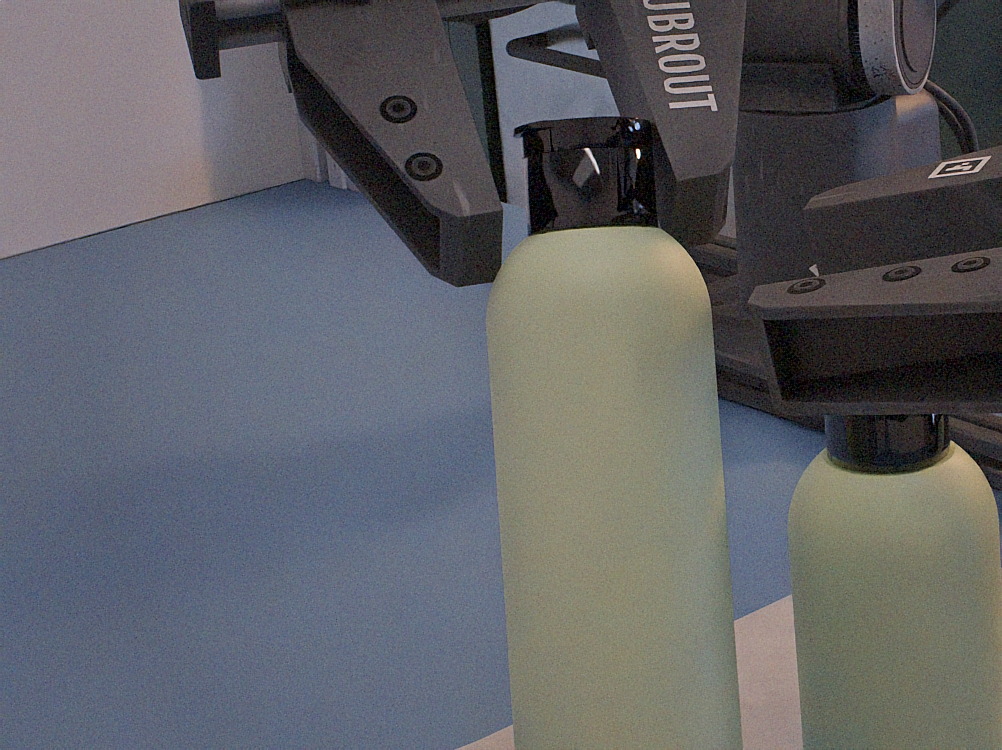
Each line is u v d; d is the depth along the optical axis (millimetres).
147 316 1290
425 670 915
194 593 986
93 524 1053
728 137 639
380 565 1000
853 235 649
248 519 1048
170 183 1448
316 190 1479
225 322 1275
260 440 1127
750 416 1120
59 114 1398
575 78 2774
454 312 1269
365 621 955
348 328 1256
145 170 1437
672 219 640
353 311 1279
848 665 668
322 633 948
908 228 646
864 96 1122
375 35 646
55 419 1165
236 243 1394
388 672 916
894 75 1093
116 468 1107
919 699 667
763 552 990
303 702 898
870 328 595
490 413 1141
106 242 1410
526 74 2838
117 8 1408
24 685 923
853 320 595
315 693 904
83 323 1286
